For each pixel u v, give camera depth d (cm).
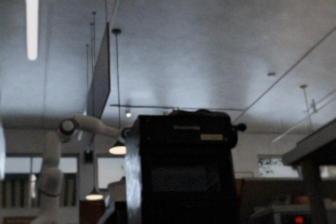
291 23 580.4
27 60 620.4
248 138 961.7
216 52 636.6
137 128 220.5
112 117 834.3
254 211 279.4
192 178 232.5
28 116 802.3
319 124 951.4
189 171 229.2
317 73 722.4
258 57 658.9
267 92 778.1
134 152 225.6
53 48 596.3
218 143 223.5
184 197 212.6
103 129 310.6
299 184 280.1
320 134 120.6
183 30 577.9
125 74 679.2
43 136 856.3
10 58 612.3
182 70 680.1
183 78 705.4
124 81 700.7
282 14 559.6
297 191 281.7
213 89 750.7
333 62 690.1
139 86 720.6
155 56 635.0
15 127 846.6
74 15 531.4
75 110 792.2
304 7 548.9
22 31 554.6
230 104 816.2
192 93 760.1
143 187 209.6
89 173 851.9
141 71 673.4
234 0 526.1
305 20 576.2
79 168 858.5
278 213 227.9
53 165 287.8
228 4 532.6
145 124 217.8
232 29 583.8
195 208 212.8
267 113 870.8
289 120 915.8
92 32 567.5
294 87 766.6
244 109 843.4
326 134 118.1
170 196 211.1
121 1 512.9
